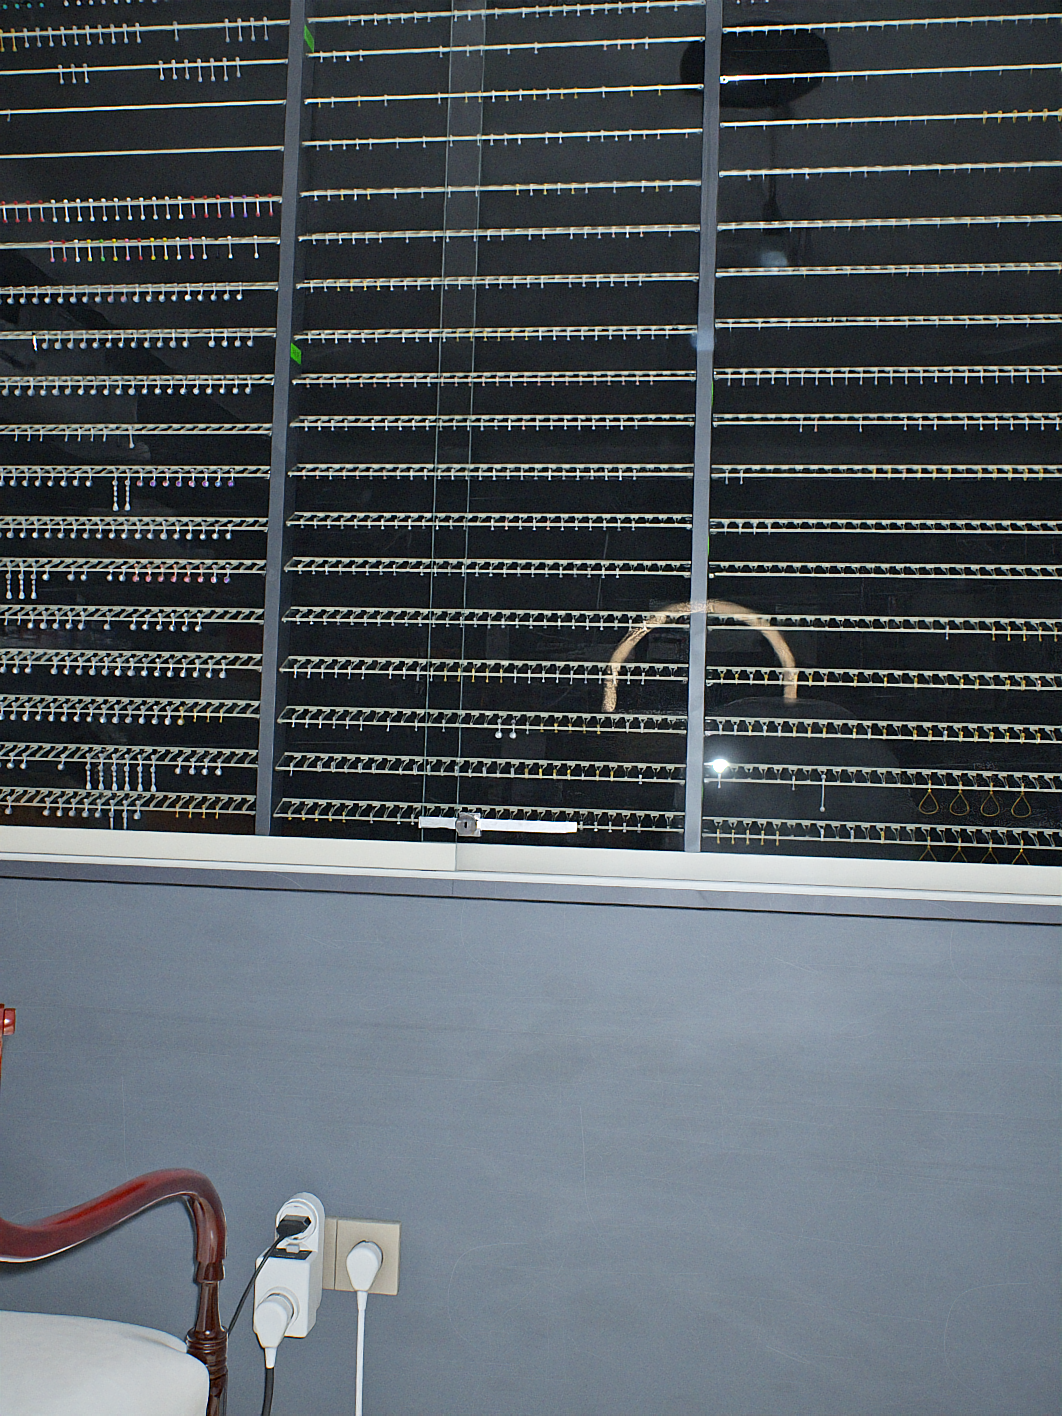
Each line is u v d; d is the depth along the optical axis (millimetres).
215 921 1602
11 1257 1005
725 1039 1514
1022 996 1474
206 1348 1319
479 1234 1539
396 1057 1563
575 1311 1519
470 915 1561
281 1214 1523
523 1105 1540
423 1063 1559
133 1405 1197
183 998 1602
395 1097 1561
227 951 1598
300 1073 1578
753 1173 1502
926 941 1491
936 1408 1461
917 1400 1464
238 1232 1577
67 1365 1211
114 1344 1264
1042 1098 1465
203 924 1604
